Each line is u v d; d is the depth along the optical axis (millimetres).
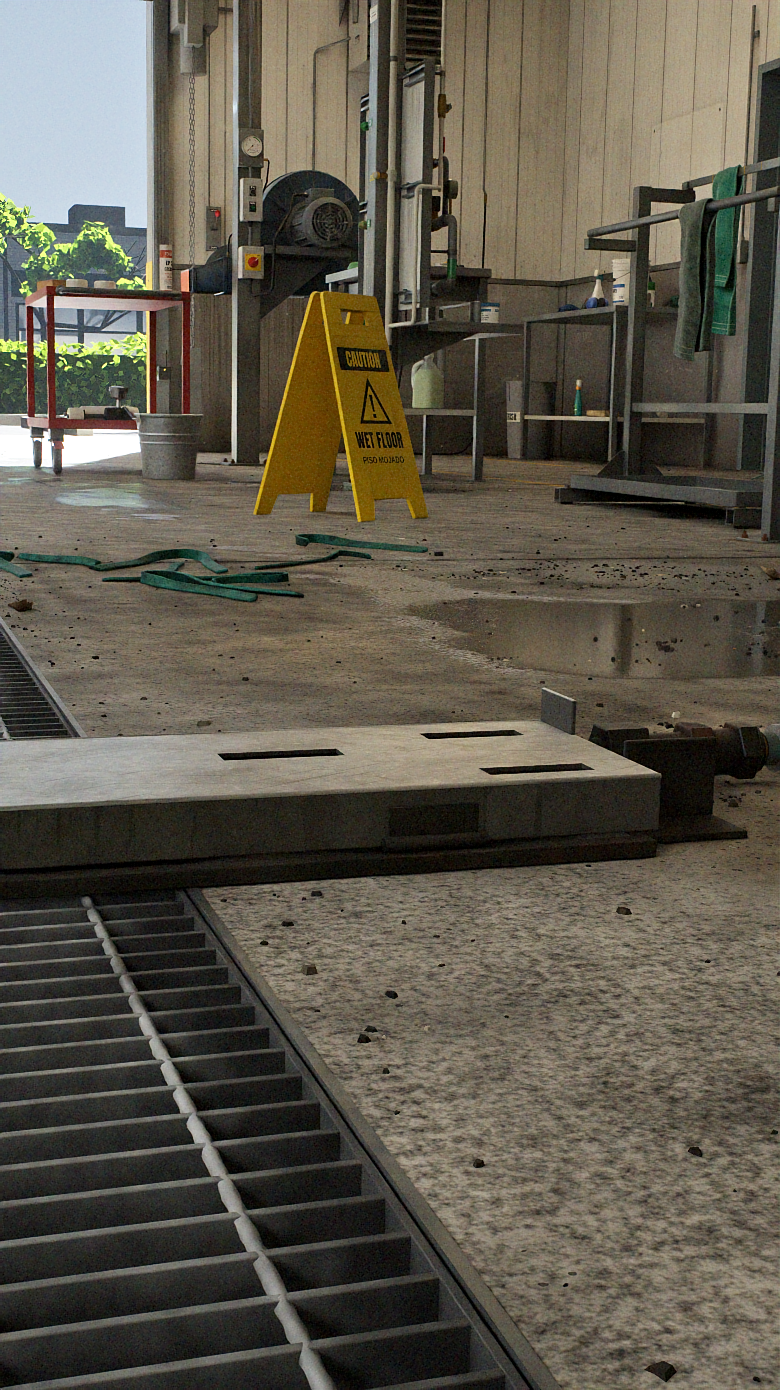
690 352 4765
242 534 3898
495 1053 766
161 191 10833
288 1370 522
